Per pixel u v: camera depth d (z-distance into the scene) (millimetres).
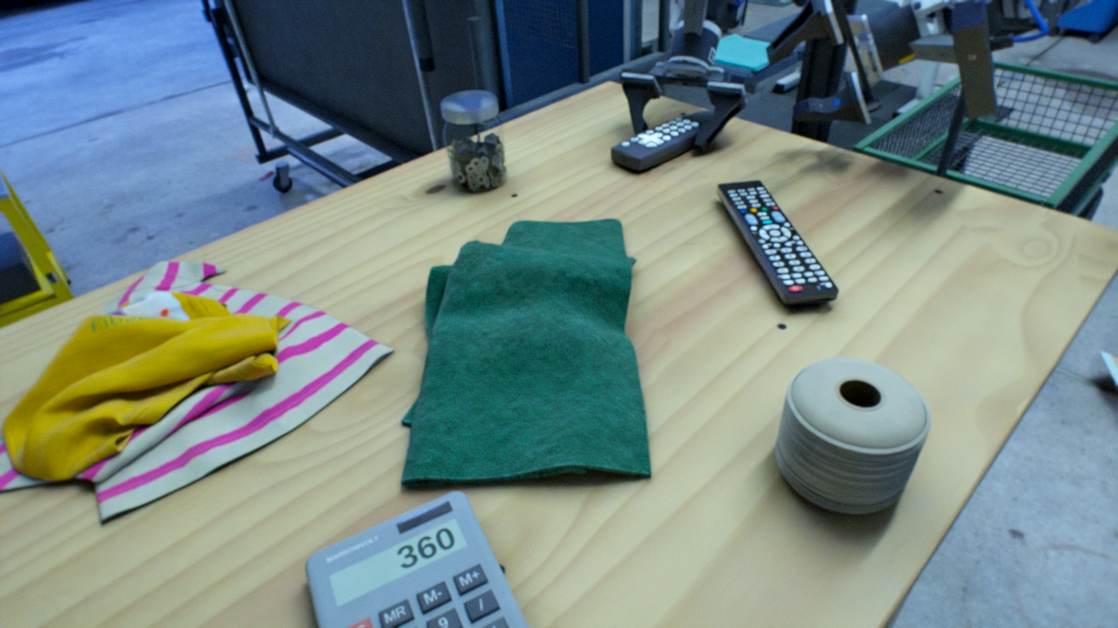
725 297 591
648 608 371
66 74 4155
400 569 376
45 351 583
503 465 443
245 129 3256
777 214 655
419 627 351
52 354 579
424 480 444
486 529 416
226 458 467
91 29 5047
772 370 515
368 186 802
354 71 1865
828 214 693
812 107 773
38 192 2819
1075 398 1595
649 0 4808
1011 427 458
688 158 815
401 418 496
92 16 5394
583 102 981
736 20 963
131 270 2285
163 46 4547
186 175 2872
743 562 389
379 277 646
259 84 2298
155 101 3657
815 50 1011
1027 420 1550
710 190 748
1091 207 1867
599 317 550
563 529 413
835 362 419
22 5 5898
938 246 636
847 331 546
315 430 491
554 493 435
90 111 3588
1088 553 1282
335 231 721
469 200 760
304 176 2799
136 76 4040
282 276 656
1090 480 1411
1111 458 1452
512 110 1397
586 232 682
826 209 701
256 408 498
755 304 581
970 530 1334
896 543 394
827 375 410
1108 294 1897
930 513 408
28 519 441
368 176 2353
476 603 358
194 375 517
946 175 1486
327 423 496
